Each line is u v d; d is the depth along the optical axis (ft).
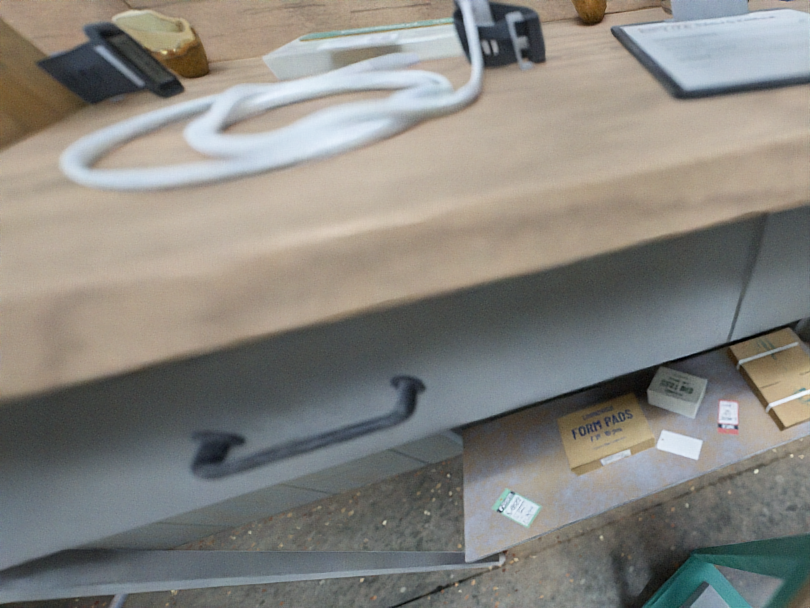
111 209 0.369
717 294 0.735
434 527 3.221
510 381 0.739
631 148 0.397
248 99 0.570
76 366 0.339
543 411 3.167
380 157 0.424
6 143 0.546
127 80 0.661
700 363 3.420
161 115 0.556
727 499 3.235
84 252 0.312
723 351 3.502
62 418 0.453
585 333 0.689
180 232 0.327
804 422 2.925
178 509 0.710
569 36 0.921
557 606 2.782
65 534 0.652
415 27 0.885
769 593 2.758
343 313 0.392
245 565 1.158
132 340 0.337
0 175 0.460
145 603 2.958
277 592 2.955
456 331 0.565
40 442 0.471
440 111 0.504
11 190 0.422
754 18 0.849
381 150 0.439
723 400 3.127
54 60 0.601
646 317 0.716
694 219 0.455
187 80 0.823
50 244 0.326
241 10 0.919
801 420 2.816
